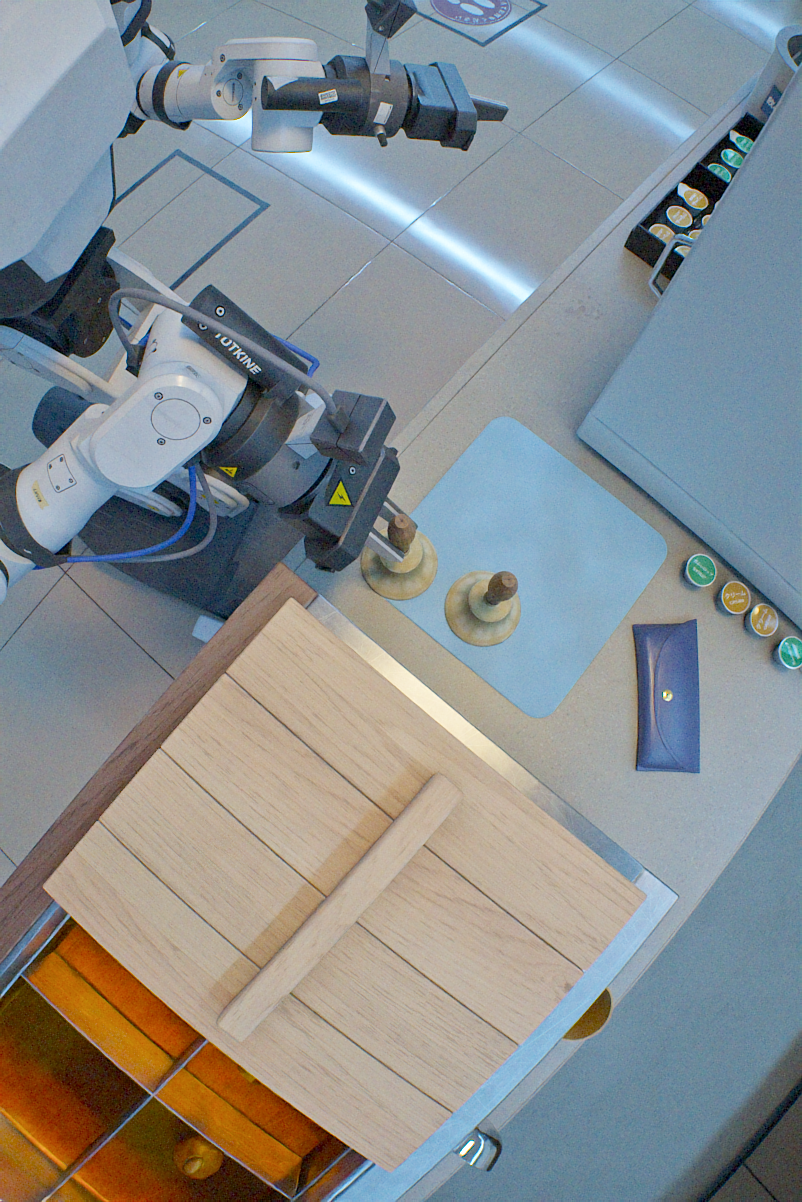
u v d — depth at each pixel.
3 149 0.385
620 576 0.747
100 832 0.465
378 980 0.448
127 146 1.811
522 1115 1.327
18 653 1.519
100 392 0.781
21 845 1.434
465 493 0.762
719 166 0.835
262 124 0.608
